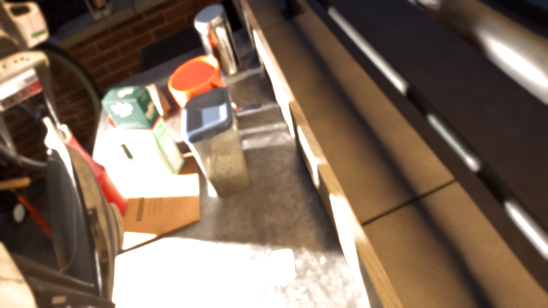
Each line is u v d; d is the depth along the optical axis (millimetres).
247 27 1045
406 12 2663
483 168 466
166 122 897
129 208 719
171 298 563
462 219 625
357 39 761
